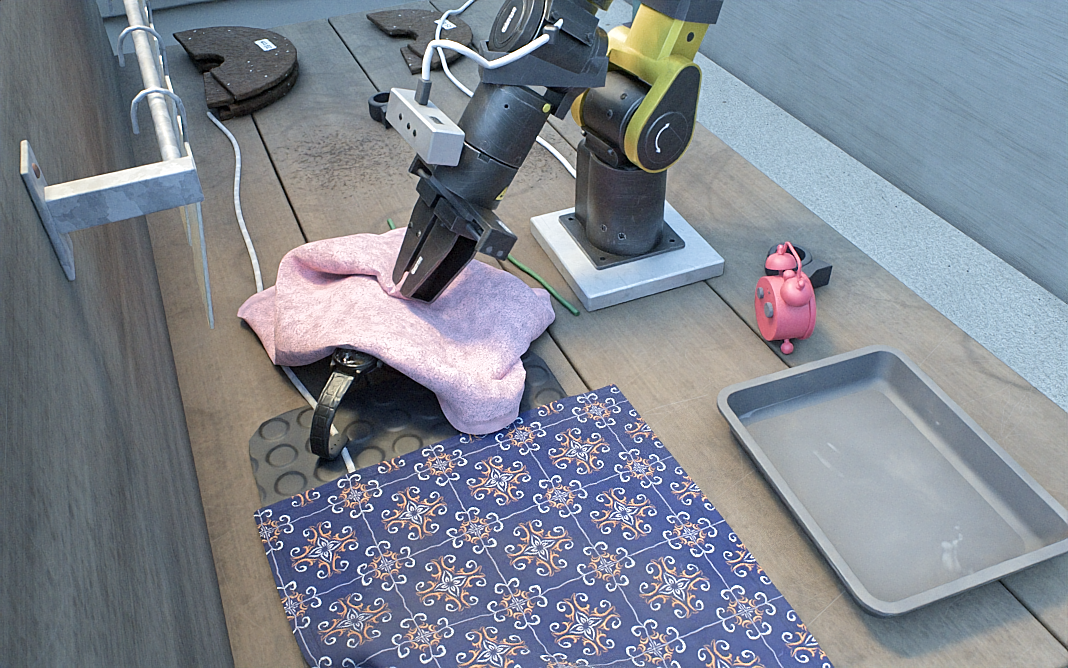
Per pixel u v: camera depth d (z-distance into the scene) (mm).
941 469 622
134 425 418
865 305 766
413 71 1140
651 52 700
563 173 947
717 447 647
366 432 663
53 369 286
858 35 2372
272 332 734
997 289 2054
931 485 612
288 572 569
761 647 525
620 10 3410
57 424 270
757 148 2578
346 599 552
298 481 628
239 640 538
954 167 2196
